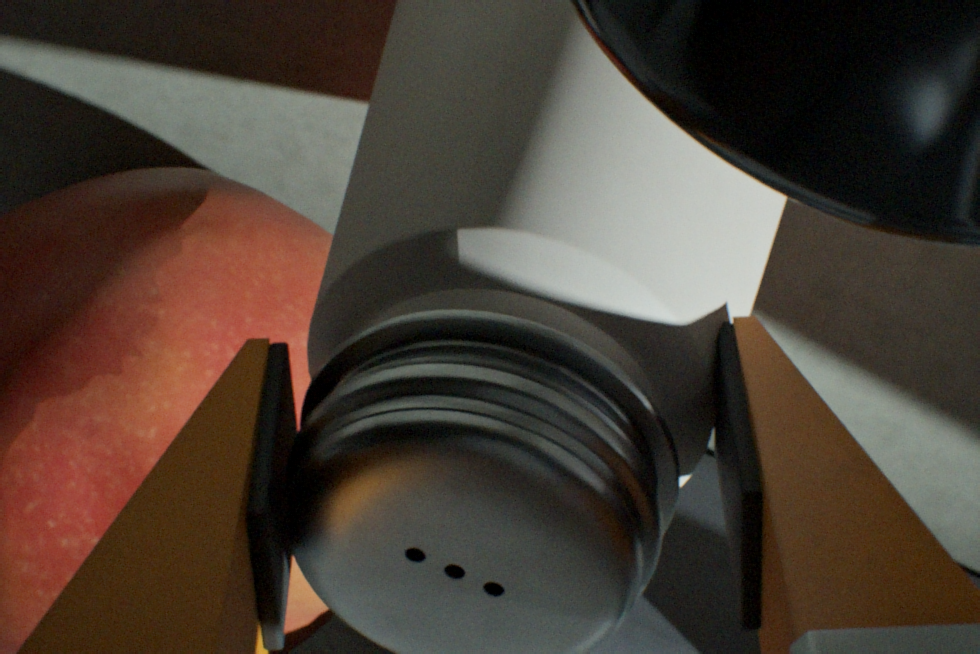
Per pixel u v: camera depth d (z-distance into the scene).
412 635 0.242
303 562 0.239
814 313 0.345
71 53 0.341
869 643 0.191
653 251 0.242
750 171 0.159
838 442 0.226
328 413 0.232
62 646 0.203
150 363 0.298
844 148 0.154
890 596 0.203
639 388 0.234
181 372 0.299
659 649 0.327
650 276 0.240
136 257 0.306
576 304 0.238
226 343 0.302
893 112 0.151
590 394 0.232
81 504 0.301
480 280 0.239
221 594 0.209
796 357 0.351
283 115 0.341
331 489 0.230
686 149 0.253
